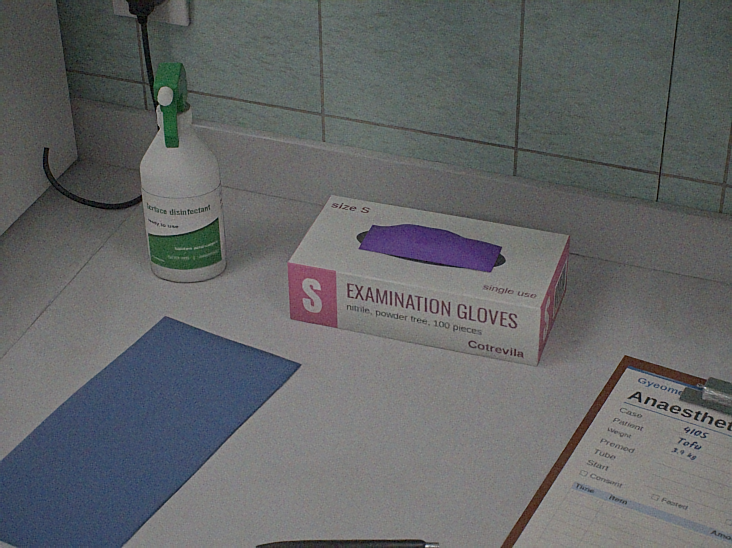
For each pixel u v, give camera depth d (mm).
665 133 1448
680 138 1438
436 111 1515
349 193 1590
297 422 1335
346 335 1433
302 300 1436
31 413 1349
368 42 1499
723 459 1285
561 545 1207
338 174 1581
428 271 1402
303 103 1565
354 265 1411
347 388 1372
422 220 1470
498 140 1509
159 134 1430
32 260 1537
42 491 1264
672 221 1474
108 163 1681
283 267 1523
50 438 1316
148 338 1428
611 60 1419
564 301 1472
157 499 1258
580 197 1495
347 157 1566
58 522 1235
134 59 1609
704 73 1394
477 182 1527
